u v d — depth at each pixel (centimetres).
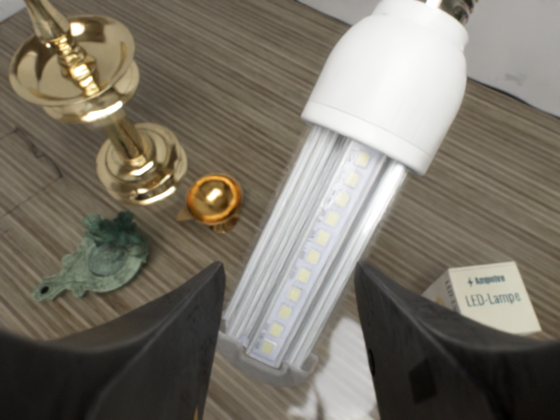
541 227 50.0
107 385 6.0
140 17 72.4
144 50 68.4
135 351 7.1
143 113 62.1
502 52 55.5
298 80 63.3
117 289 49.5
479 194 52.5
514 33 52.6
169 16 72.0
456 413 6.6
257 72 64.6
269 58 65.9
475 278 36.0
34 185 57.2
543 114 57.7
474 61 59.1
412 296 10.0
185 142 59.1
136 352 7.1
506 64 56.6
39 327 47.9
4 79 67.2
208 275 12.5
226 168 56.6
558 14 48.0
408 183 53.9
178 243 51.8
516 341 6.6
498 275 36.0
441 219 51.2
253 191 54.7
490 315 34.5
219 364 44.9
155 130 56.2
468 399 6.1
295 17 70.0
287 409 42.4
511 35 53.0
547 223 50.2
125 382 6.5
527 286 46.8
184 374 9.9
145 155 52.3
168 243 51.9
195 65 66.1
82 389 5.4
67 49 37.1
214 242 51.6
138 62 67.2
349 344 45.0
